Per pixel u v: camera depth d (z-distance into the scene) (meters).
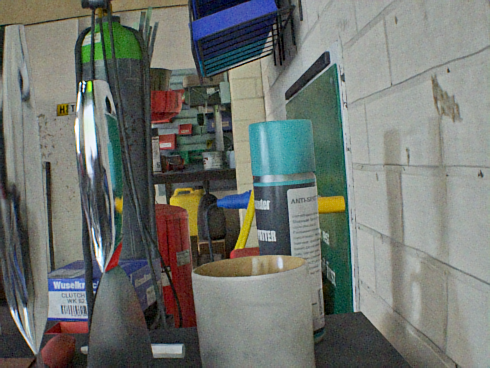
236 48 1.254
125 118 1.803
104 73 1.775
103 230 0.354
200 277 0.389
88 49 1.784
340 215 0.799
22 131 0.189
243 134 2.080
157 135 2.965
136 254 1.829
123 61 1.794
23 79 0.189
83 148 0.346
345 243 0.778
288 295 0.380
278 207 0.504
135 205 1.795
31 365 0.490
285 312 0.379
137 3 4.811
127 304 0.395
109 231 0.355
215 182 4.917
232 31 1.060
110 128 0.357
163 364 0.490
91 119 0.344
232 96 2.073
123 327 0.381
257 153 0.511
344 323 0.571
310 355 0.397
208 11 1.184
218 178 2.885
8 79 0.186
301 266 0.392
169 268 2.468
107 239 0.355
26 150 0.190
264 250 0.520
